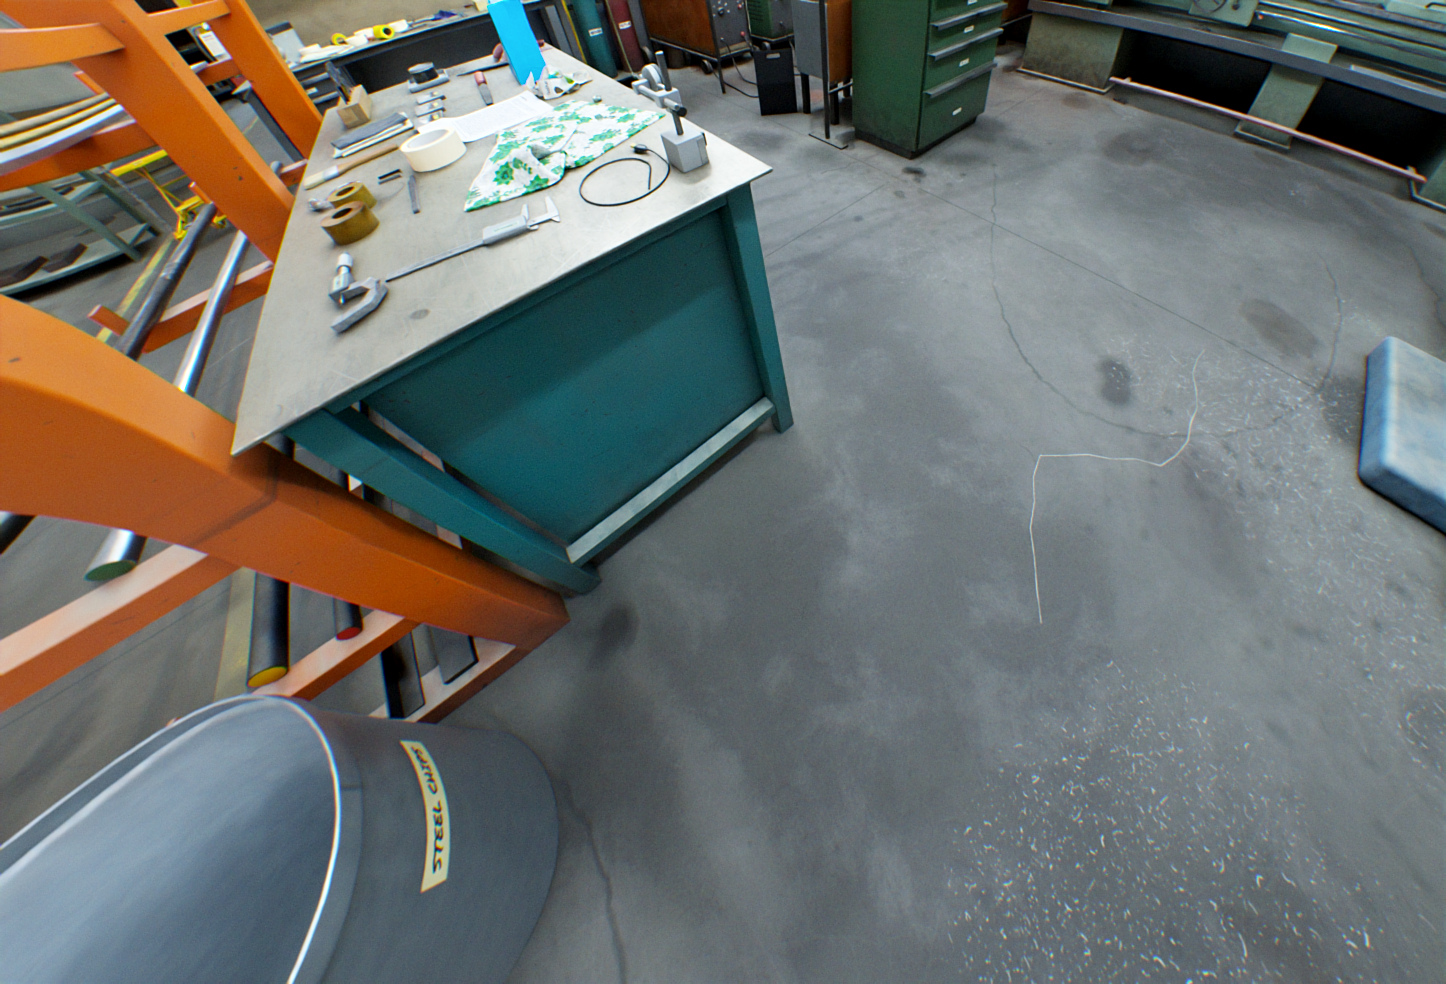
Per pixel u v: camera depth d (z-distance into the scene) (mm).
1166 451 1148
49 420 268
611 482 939
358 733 462
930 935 550
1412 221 1790
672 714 814
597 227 625
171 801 433
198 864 463
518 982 532
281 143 2104
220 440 386
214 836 471
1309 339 1365
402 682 782
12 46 388
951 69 2224
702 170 729
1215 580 898
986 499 1108
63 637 337
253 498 398
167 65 575
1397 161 2216
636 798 708
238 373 1553
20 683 333
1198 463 1111
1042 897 568
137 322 655
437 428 606
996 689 811
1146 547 976
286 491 437
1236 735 683
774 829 671
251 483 396
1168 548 967
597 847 650
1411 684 684
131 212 2404
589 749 767
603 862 634
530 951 552
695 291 845
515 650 853
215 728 433
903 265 1809
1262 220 1873
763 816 686
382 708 747
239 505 390
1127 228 1893
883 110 2410
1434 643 722
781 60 2833
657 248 737
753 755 759
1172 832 601
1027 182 2218
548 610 881
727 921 577
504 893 506
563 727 794
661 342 846
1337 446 1079
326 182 831
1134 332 1467
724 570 1025
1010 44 4027
